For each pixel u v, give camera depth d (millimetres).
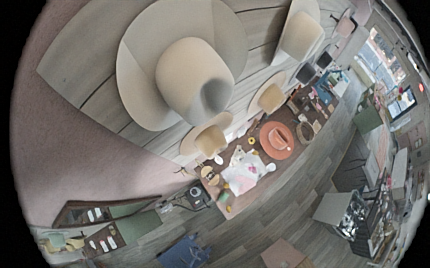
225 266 1613
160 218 1897
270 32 357
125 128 300
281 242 1626
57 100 106
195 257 1234
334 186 2032
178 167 965
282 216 1919
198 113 266
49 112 95
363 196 1675
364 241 943
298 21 318
